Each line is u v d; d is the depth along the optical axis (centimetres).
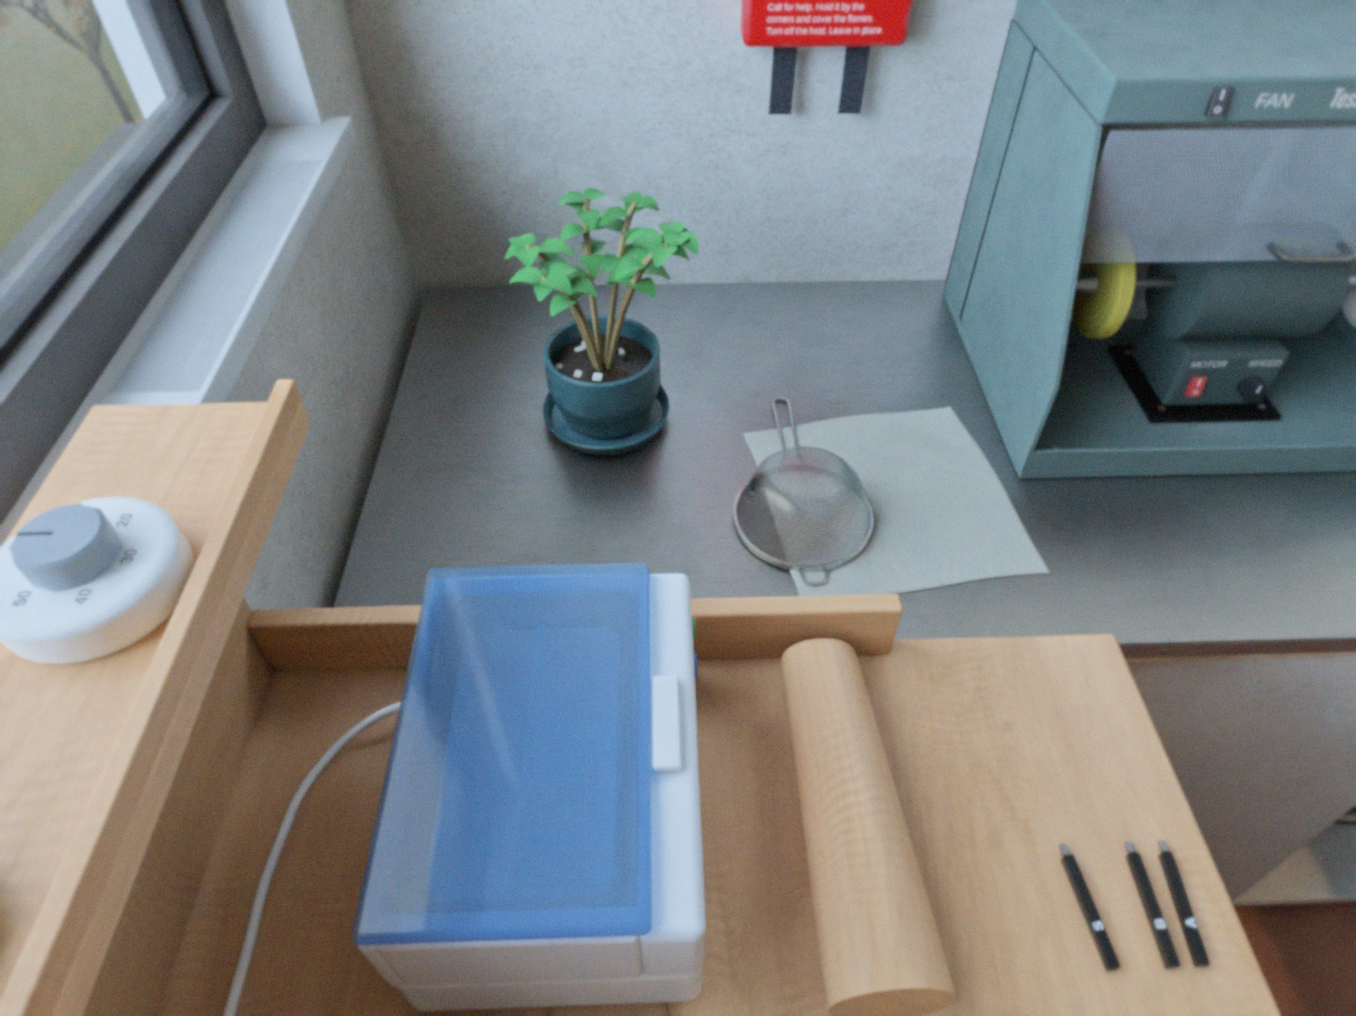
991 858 49.2
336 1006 44.1
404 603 73.5
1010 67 83.3
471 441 87.0
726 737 54.2
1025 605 73.6
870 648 57.6
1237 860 109.2
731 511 80.7
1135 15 73.7
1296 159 86.1
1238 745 86.9
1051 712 55.5
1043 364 77.5
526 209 100.9
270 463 39.1
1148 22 72.6
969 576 75.5
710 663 57.9
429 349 97.1
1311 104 66.6
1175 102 66.1
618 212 78.2
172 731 30.9
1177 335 82.2
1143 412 88.5
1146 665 75.6
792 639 56.6
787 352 97.0
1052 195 75.0
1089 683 56.9
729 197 100.6
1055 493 82.4
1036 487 83.0
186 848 46.7
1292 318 79.5
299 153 74.5
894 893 43.5
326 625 53.9
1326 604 73.8
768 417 89.6
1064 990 44.7
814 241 105.1
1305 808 98.5
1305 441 85.6
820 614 54.7
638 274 75.7
